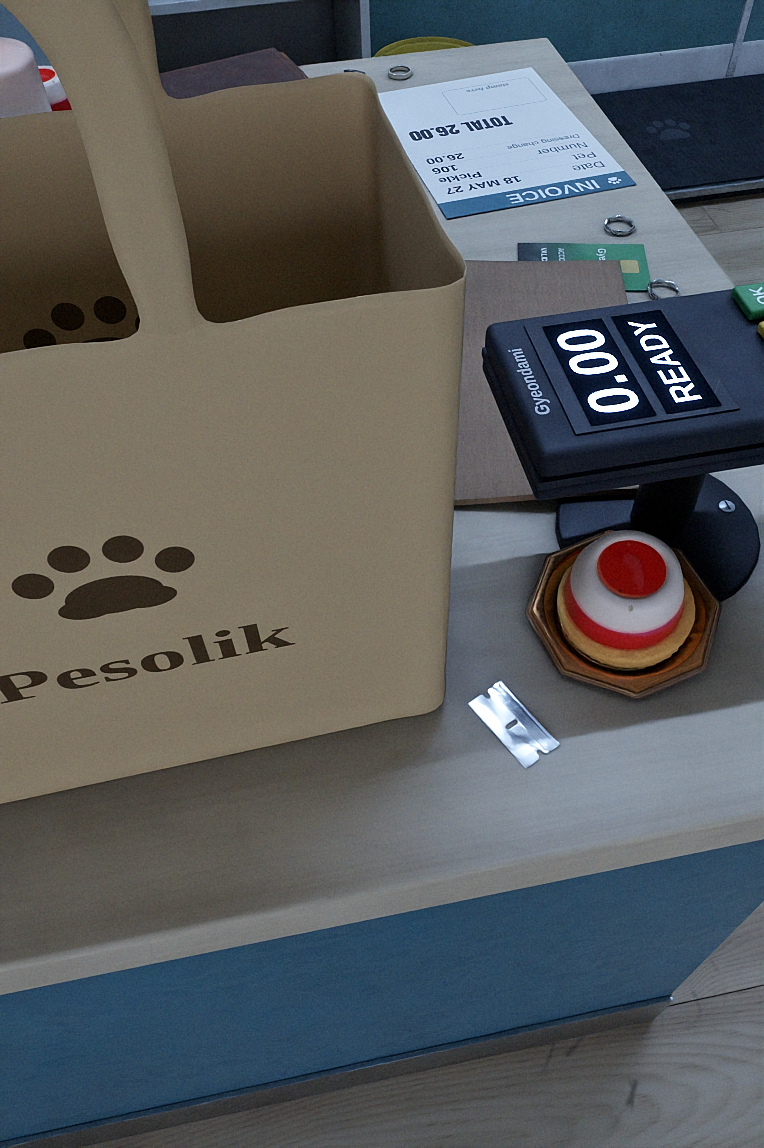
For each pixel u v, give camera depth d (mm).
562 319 369
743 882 615
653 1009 929
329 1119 938
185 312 203
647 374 344
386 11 2077
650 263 584
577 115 715
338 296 351
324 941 538
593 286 561
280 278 338
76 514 244
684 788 356
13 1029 560
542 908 571
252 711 347
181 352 211
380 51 2021
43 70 708
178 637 299
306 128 296
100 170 174
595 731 373
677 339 357
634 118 2189
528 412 335
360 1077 917
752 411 331
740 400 335
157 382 216
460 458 470
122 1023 598
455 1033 857
